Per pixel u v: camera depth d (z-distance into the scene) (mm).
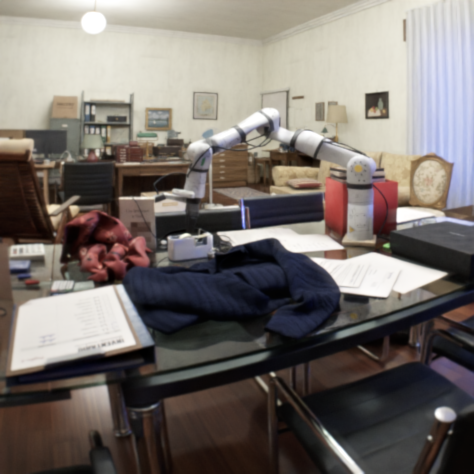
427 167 3442
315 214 2145
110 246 1170
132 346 624
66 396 591
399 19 5350
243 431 1262
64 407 1276
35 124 6532
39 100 6574
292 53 7771
